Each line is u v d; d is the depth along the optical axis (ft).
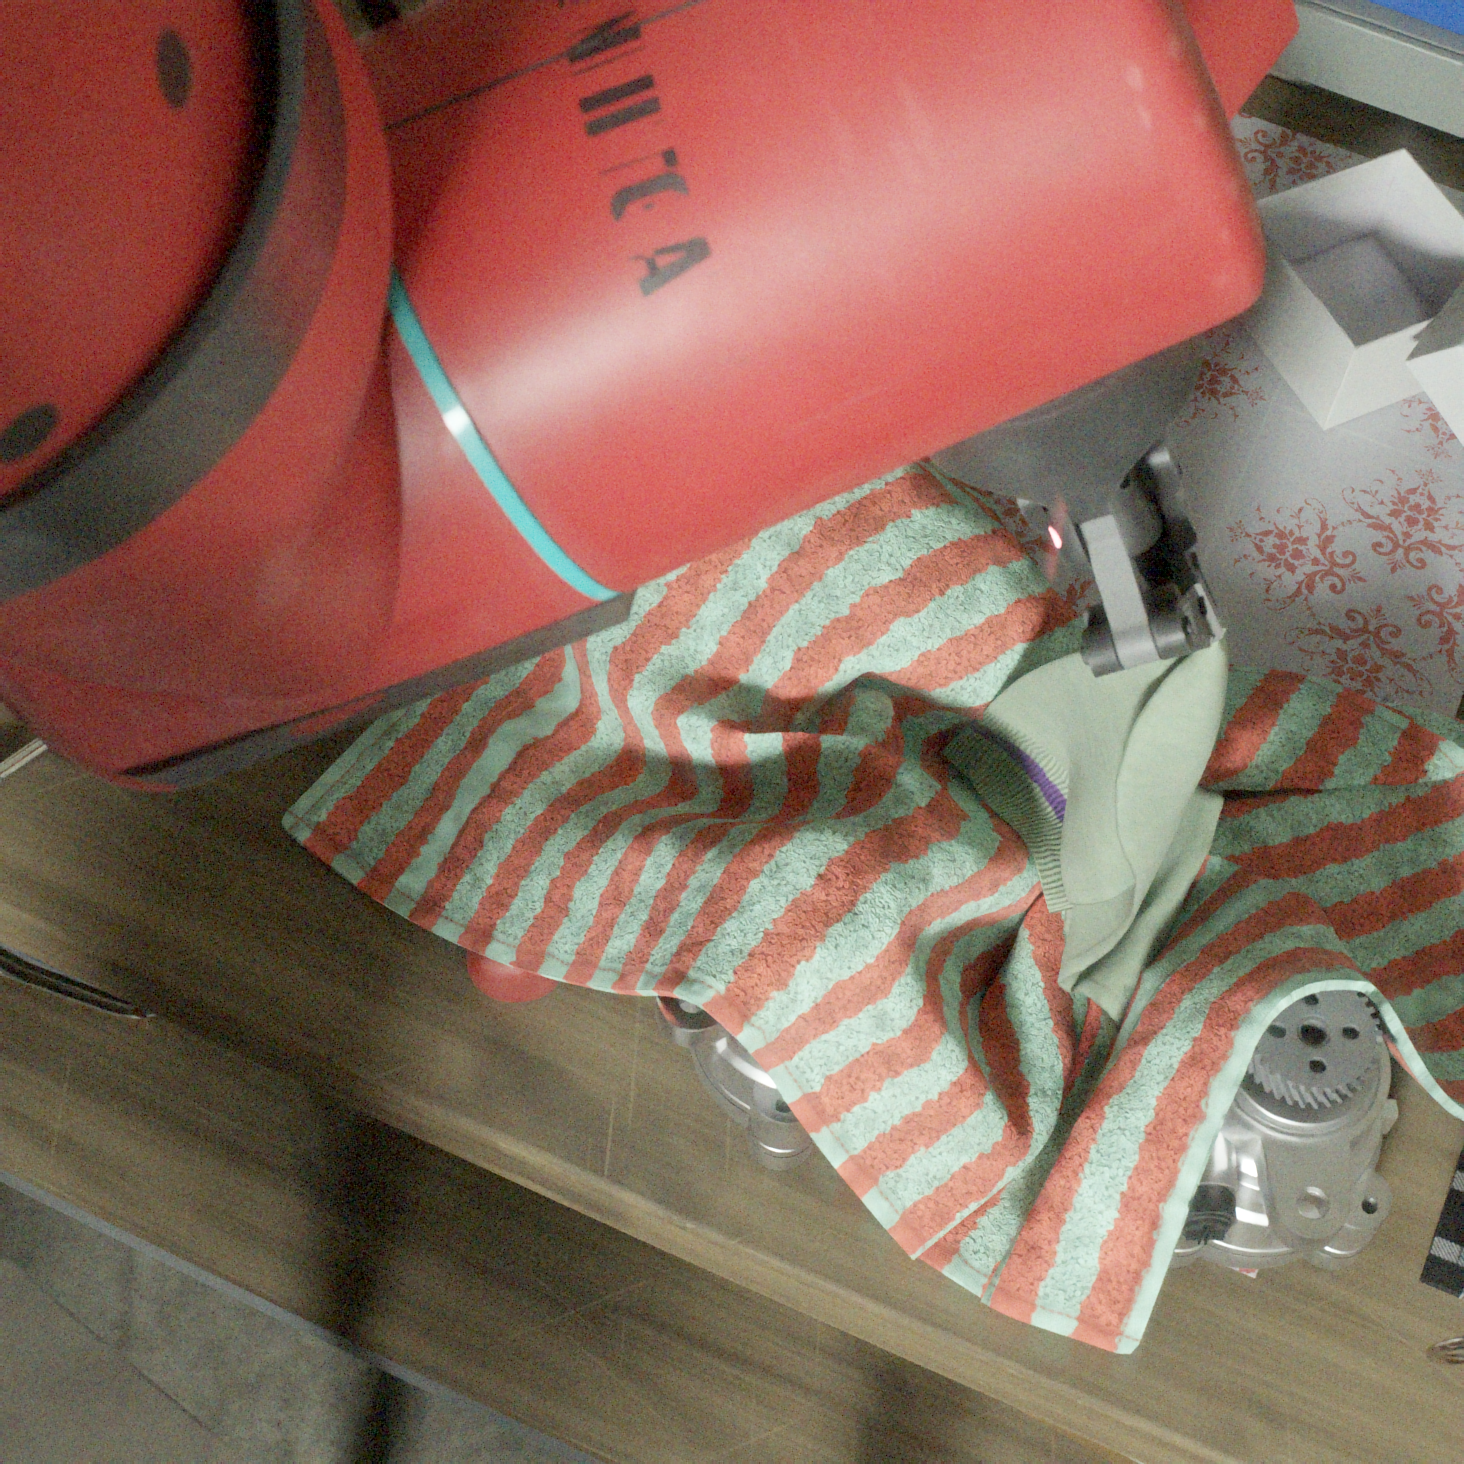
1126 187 1.097
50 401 0.776
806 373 1.143
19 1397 2.431
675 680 2.730
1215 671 2.234
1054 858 2.697
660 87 1.103
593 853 2.648
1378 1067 2.419
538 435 1.150
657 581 2.763
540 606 1.246
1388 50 2.514
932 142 1.086
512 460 1.156
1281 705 2.878
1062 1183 2.453
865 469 1.226
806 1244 2.629
